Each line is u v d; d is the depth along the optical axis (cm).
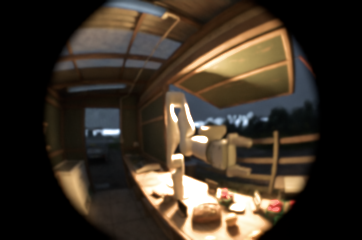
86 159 151.2
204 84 127.8
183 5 53.9
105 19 44.8
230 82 112.7
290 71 58.2
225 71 96.5
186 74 113.2
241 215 34.5
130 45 89.8
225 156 22.7
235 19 51.6
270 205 28.7
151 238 68.5
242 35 47.2
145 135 217.8
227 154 22.8
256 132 721.7
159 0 44.5
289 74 62.3
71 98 141.1
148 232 78.9
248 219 29.5
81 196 80.4
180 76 111.5
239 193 155.2
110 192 165.5
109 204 122.3
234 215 31.5
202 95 157.2
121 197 157.2
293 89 80.3
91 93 178.2
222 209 44.7
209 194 65.1
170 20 71.1
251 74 86.7
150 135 192.0
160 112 156.0
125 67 137.7
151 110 186.7
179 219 40.8
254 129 731.9
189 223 37.0
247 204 41.9
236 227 27.2
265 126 656.7
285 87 84.8
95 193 141.6
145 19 63.3
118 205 127.7
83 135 155.8
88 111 3300.2
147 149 210.5
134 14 52.7
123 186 208.5
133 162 146.1
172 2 49.0
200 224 35.3
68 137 133.5
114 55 91.1
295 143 276.9
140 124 243.1
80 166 112.1
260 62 69.2
